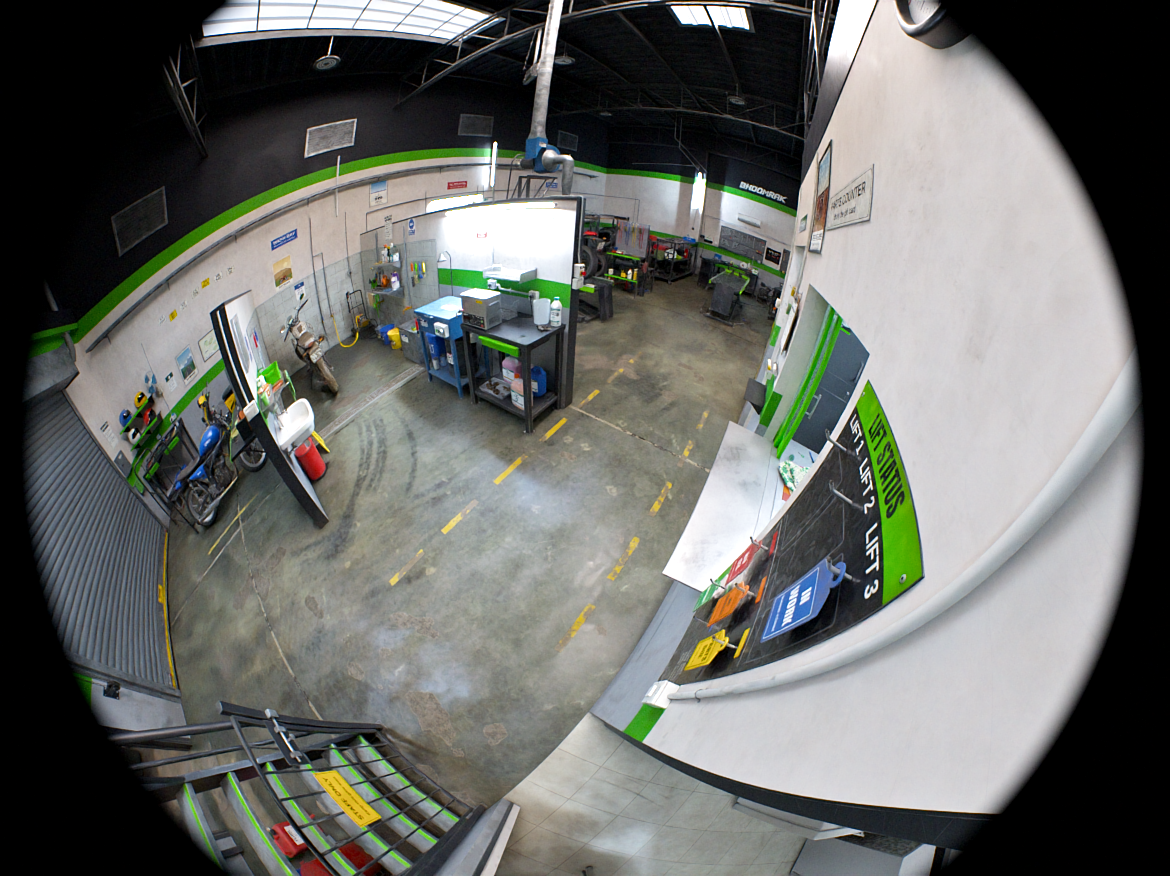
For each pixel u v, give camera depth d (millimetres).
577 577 1890
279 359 3154
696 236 8012
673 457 2734
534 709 1196
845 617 161
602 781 804
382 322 4474
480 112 3384
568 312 2457
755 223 6707
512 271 2395
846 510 269
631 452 2747
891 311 226
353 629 1306
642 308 5523
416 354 3571
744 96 2054
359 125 1661
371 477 2287
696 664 428
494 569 1876
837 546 254
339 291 3795
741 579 580
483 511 2200
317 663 973
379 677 1113
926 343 138
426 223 2628
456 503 2223
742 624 415
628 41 1217
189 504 859
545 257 2241
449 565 1847
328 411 2884
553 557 1986
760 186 5803
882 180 142
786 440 1323
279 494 1905
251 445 1862
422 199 4155
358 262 3832
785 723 126
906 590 95
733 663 337
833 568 200
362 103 1258
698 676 423
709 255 8519
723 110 3294
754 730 157
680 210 7986
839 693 96
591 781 805
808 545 342
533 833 412
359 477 2265
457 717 1062
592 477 2517
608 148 7408
